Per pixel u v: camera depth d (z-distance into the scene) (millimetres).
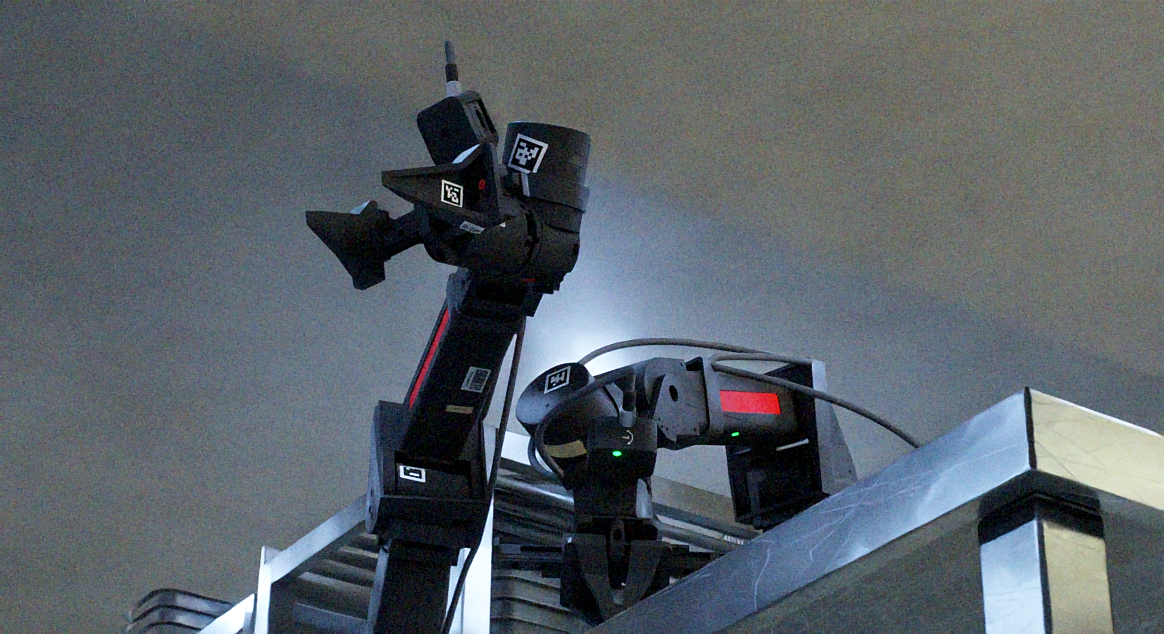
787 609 1221
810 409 2126
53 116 3757
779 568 1219
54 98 3716
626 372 1763
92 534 5043
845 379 4437
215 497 4889
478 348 2022
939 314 4233
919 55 3331
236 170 3877
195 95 3703
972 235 3721
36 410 4580
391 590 2078
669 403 1927
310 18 3278
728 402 2033
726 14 3258
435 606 2089
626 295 4193
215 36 3576
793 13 3254
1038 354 4348
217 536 5045
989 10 3244
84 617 5410
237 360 4407
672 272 4126
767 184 3608
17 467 4784
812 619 1241
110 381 4480
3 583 5257
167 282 4176
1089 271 3806
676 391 1943
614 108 3447
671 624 1284
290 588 3583
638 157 3551
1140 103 3421
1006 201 3639
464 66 3366
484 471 2106
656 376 1936
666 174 3589
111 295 4216
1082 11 3243
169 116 3752
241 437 4665
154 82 3676
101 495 4886
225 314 4266
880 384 4451
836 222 3695
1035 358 4361
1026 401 1100
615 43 3316
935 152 3531
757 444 2138
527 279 1893
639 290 4178
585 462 1857
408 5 3250
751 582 1235
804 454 2123
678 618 1280
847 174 3582
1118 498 1109
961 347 4331
